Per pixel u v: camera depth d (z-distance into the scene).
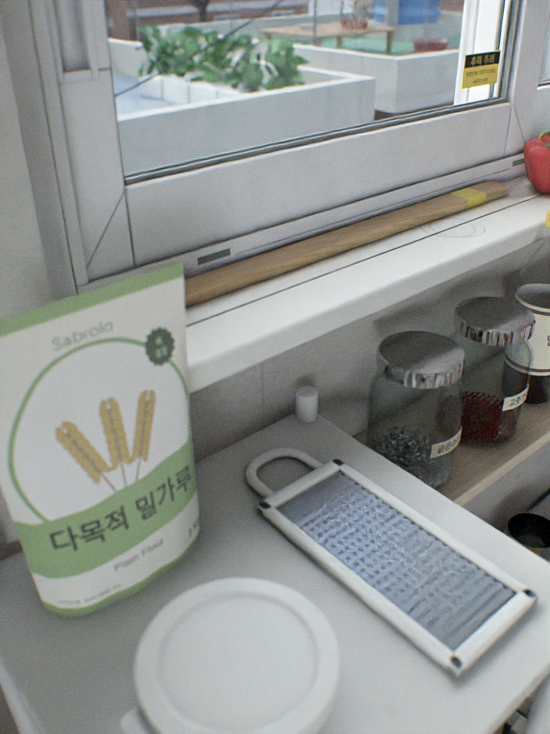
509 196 0.869
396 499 0.574
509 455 0.778
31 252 0.465
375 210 0.777
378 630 0.475
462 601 0.487
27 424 0.411
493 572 0.505
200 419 0.637
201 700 0.364
